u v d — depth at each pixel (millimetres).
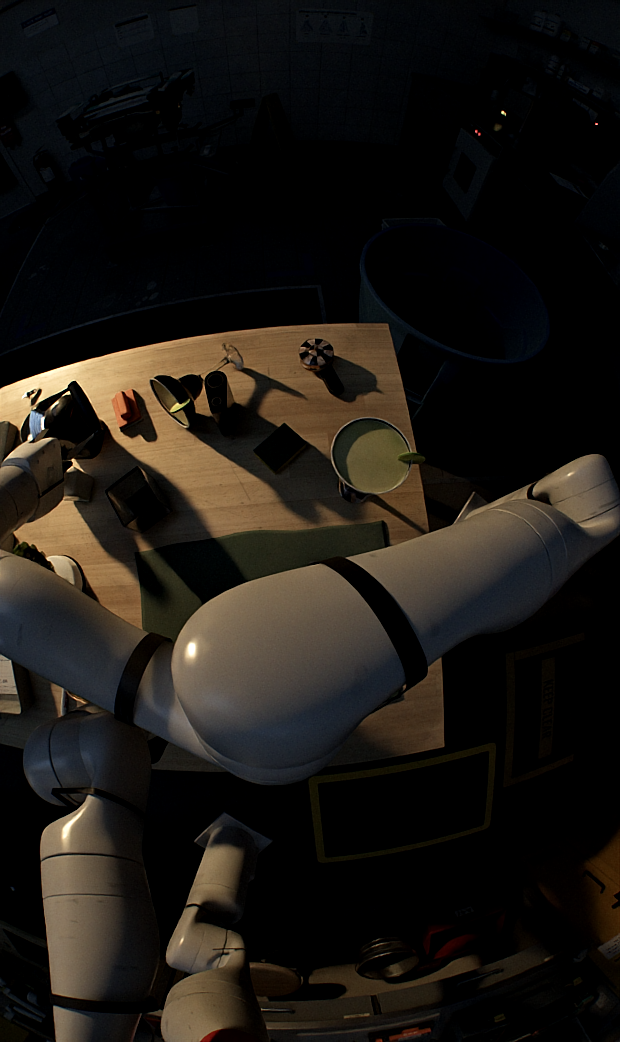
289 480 655
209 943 250
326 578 172
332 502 650
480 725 1393
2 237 1896
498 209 1480
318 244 1777
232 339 701
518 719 1396
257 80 1342
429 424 1283
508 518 229
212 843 492
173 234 1799
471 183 1401
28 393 667
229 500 648
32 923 899
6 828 1211
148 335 1656
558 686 1418
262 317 1675
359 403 681
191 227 1631
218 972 167
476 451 1583
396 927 976
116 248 1785
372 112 1715
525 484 1564
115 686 182
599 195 674
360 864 1275
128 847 148
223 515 644
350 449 501
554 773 1344
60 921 82
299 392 682
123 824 159
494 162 1131
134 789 190
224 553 631
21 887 887
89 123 761
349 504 650
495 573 191
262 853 1281
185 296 1699
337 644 141
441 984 500
